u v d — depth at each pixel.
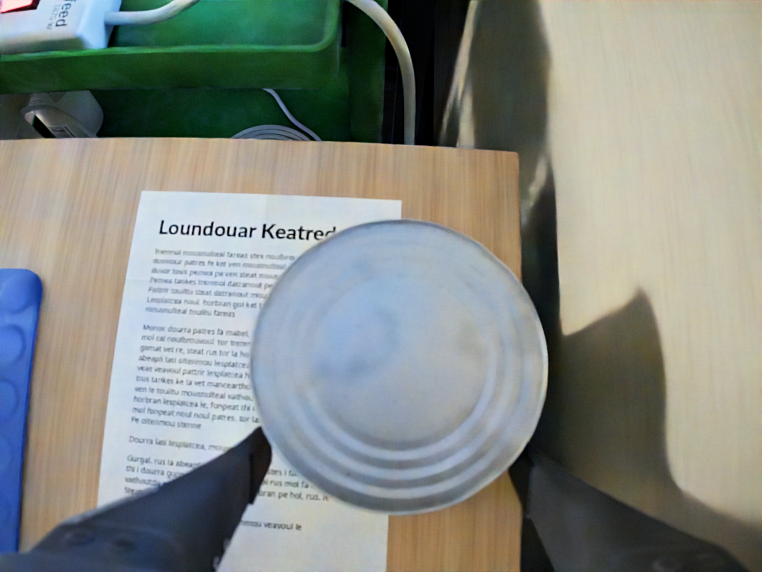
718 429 0.127
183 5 0.258
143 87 0.272
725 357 0.127
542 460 0.138
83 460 0.229
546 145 0.291
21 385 0.234
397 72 0.721
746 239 0.120
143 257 0.254
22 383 0.235
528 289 0.318
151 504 0.098
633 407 0.176
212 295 0.249
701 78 0.139
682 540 0.088
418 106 0.794
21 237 0.256
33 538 0.219
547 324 0.278
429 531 0.224
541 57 0.302
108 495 0.225
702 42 0.137
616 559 0.086
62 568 0.064
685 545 0.086
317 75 0.262
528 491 0.136
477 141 0.514
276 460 0.231
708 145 0.137
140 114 0.641
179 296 0.249
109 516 0.090
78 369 0.240
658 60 0.164
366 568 0.219
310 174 0.266
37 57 0.244
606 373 0.201
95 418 0.234
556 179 0.273
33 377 0.238
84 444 0.231
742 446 0.116
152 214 0.260
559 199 0.267
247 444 0.142
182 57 0.248
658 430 0.158
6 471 0.224
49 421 0.233
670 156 0.158
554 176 0.276
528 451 0.146
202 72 0.260
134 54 0.245
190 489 0.107
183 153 0.269
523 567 0.284
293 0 0.289
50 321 0.245
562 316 0.255
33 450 0.229
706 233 0.138
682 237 0.151
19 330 0.241
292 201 0.262
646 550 0.086
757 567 0.103
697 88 0.141
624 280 0.190
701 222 0.141
